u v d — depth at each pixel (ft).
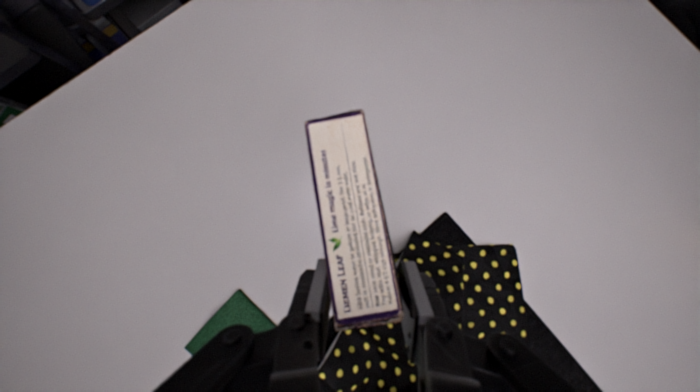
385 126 1.357
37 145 1.286
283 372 0.246
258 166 1.309
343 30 1.418
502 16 1.461
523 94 1.405
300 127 1.342
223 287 1.231
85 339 1.183
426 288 0.392
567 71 1.431
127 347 1.185
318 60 1.391
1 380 1.151
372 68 1.396
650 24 1.485
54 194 1.259
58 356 1.171
